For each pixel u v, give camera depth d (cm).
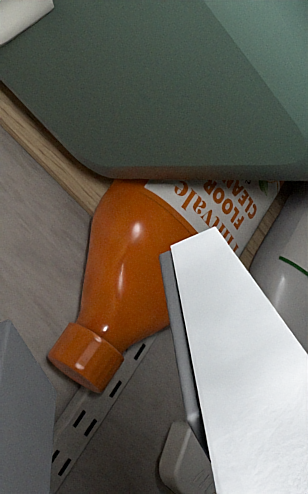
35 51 32.3
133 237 43.0
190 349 7.3
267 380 6.4
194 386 6.9
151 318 43.6
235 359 6.8
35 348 49.9
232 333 7.2
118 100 31.5
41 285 50.4
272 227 54.7
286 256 51.6
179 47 25.9
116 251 43.1
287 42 23.2
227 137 28.8
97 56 29.6
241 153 29.1
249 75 24.9
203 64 25.9
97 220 44.7
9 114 48.1
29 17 27.7
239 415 6.1
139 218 43.2
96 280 43.5
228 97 26.6
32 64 33.4
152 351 55.4
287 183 62.6
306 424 5.7
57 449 49.0
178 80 27.6
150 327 43.8
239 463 5.6
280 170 28.7
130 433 53.9
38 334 50.1
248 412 6.1
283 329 6.9
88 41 29.1
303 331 50.8
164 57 26.9
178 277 8.7
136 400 54.4
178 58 26.5
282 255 51.7
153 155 33.6
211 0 23.1
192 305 8.0
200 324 7.6
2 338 9.4
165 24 25.3
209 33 24.3
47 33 30.5
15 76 35.5
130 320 42.8
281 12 22.9
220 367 6.8
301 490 5.1
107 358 42.0
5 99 48.0
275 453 5.5
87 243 52.7
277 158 27.9
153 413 55.2
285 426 5.8
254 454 5.6
